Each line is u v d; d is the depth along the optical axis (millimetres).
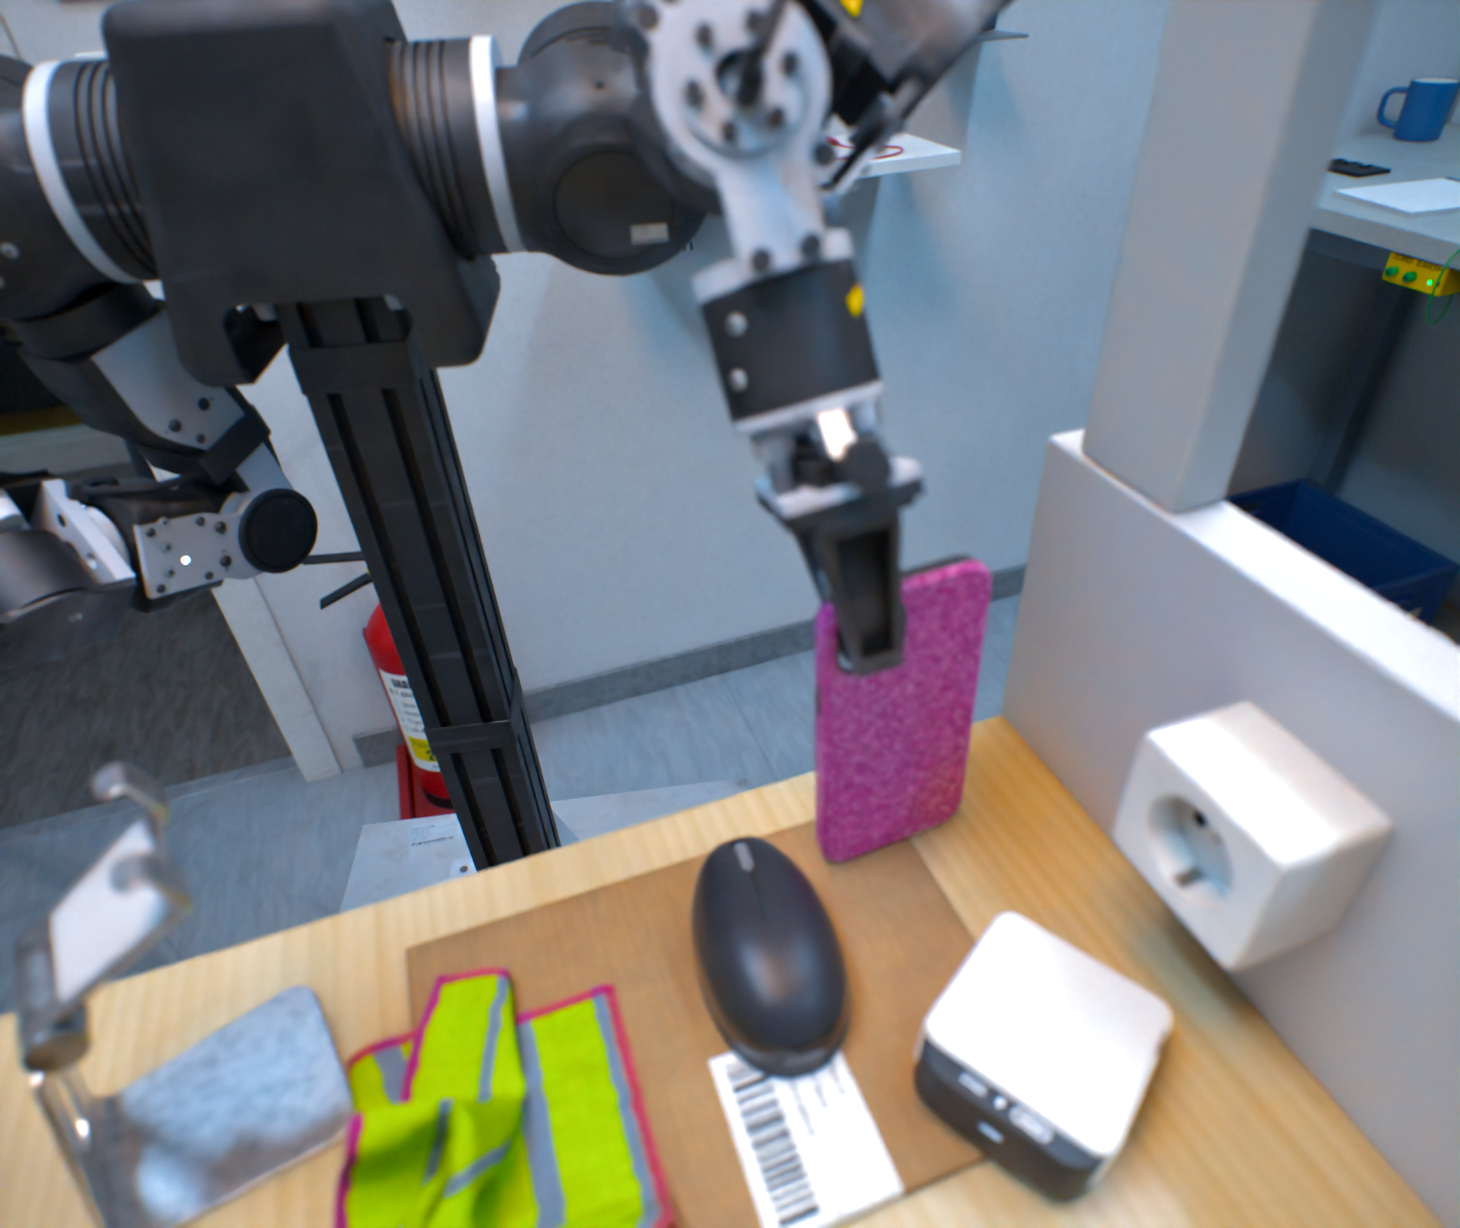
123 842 299
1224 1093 346
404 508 552
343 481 537
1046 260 1662
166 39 378
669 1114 344
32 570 481
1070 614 427
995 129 1490
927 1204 320
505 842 744
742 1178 325
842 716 373
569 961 397
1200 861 335
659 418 1576
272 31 381
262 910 1517
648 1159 330
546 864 444
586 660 1821
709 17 263
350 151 410
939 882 427
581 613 1752
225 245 427
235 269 433
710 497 1703
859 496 287
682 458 1636
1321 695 303
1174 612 360
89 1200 299
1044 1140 304
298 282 441
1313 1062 347
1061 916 409
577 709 1869
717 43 265
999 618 2066
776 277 289
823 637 347
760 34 232
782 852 408
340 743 1731
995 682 1894
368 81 399
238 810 1696
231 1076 363
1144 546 367
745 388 306
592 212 450
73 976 274
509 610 1692
